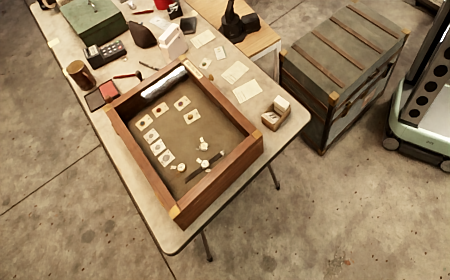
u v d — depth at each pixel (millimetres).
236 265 1484
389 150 1834
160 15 1406
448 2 1356
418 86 1404
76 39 1322
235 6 1693
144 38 1229
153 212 856
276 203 1662
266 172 1773
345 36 1643
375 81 1713
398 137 1701
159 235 818
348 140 1885
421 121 1618
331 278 1438
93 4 1307
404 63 2264
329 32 1667
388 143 1782
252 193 1700
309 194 1686
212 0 1734
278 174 1763
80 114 2073
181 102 1058
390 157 1806
